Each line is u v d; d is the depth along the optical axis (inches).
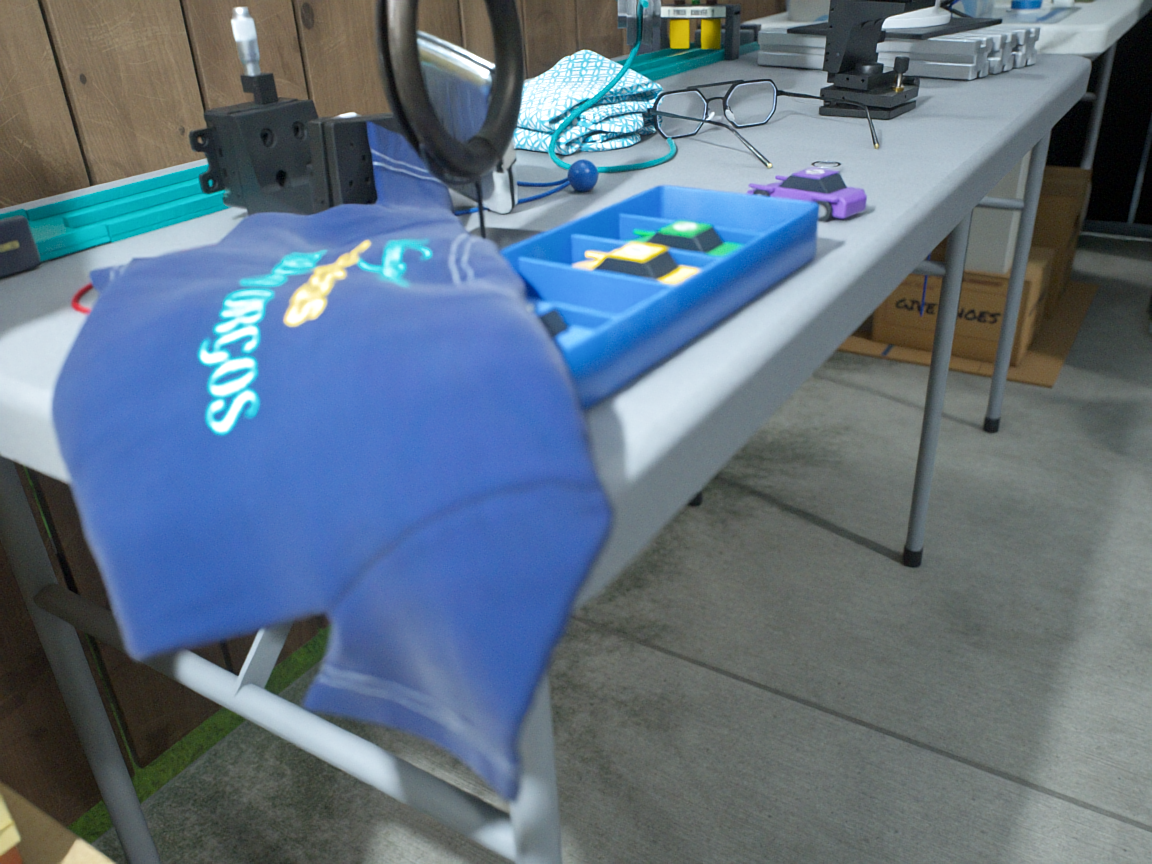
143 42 37.44
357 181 21.83
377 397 12.42
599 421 14.04
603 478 12.68
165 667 25.19
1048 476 67.69
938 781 44.37
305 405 12.92
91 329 15.33
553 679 51.62
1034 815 42.47
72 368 14.79
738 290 17.49
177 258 17.22
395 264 15.63
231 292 15.32
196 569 12.72
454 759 46.92
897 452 71.69
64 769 41.57
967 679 50.18
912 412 77.33
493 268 15.30
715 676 51.25
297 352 13.48
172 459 13.19
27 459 16.84
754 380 16.08
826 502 66.01
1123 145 111.39
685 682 50.95
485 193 24.19
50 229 24.60
